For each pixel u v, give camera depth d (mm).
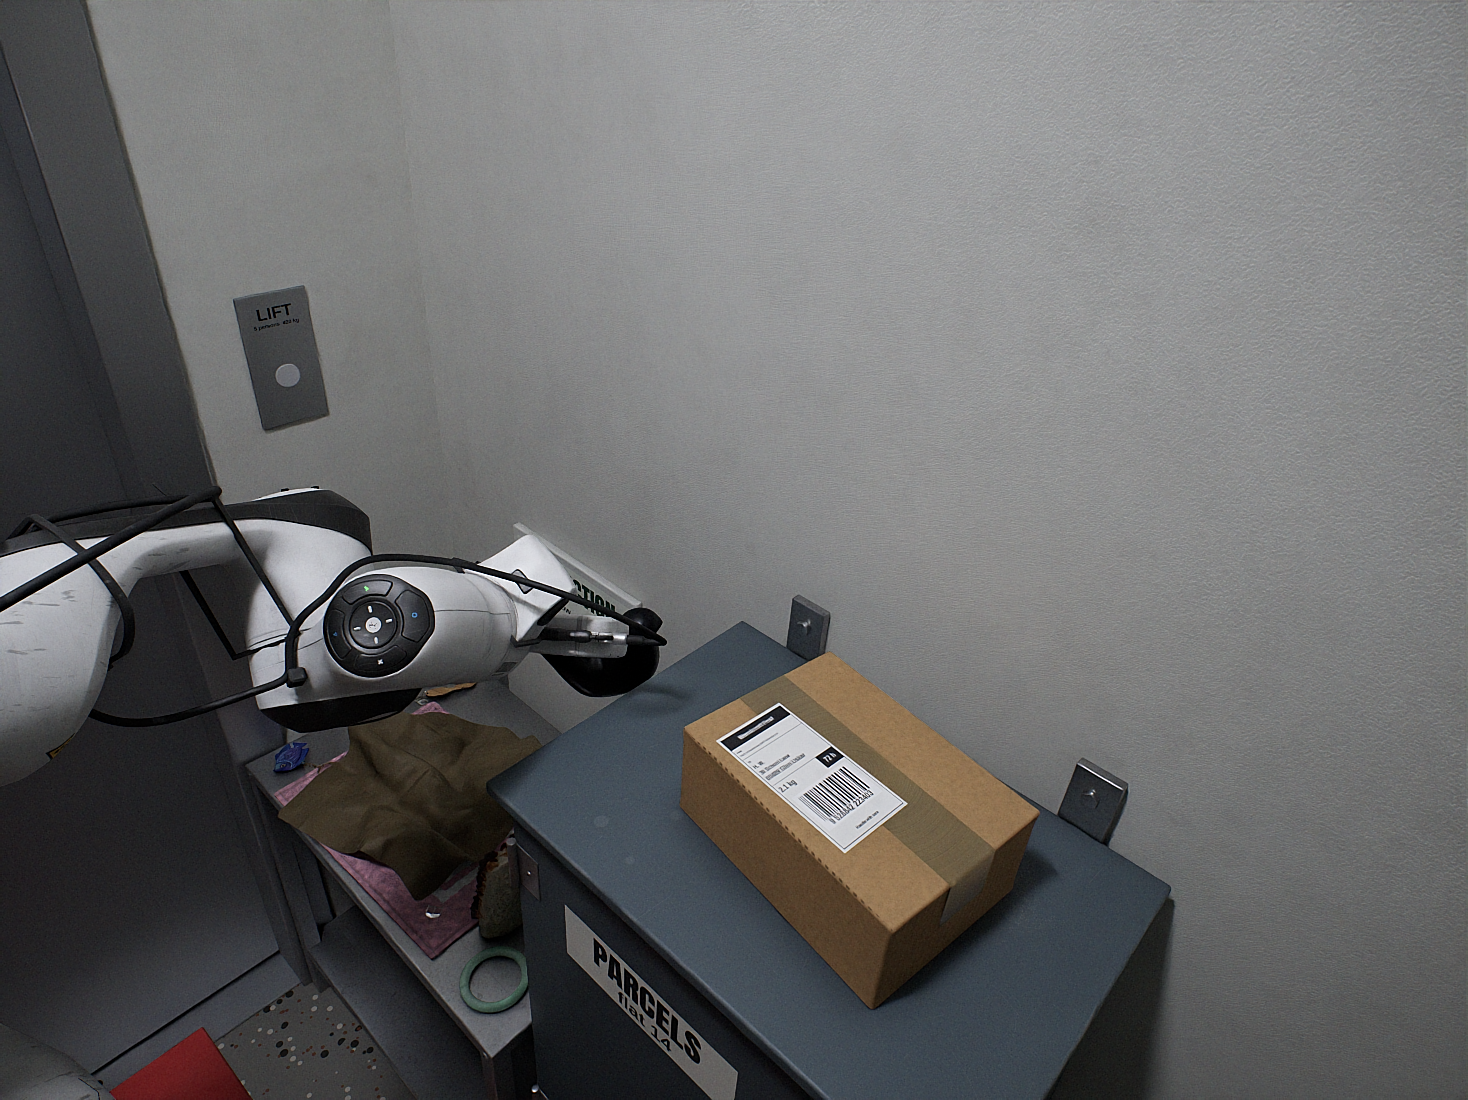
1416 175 479
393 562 1328
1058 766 778
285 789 1228
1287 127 509
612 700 1246
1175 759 701
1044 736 777
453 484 1325
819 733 716
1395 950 640
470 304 1123
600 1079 892
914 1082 589
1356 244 507
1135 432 629
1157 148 556
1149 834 742
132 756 1233
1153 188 565
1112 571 678
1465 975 614
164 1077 935
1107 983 657
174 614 1150
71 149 847
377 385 1192
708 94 766
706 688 881
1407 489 534
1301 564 588
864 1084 586
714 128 775
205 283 989
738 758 687
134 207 902
